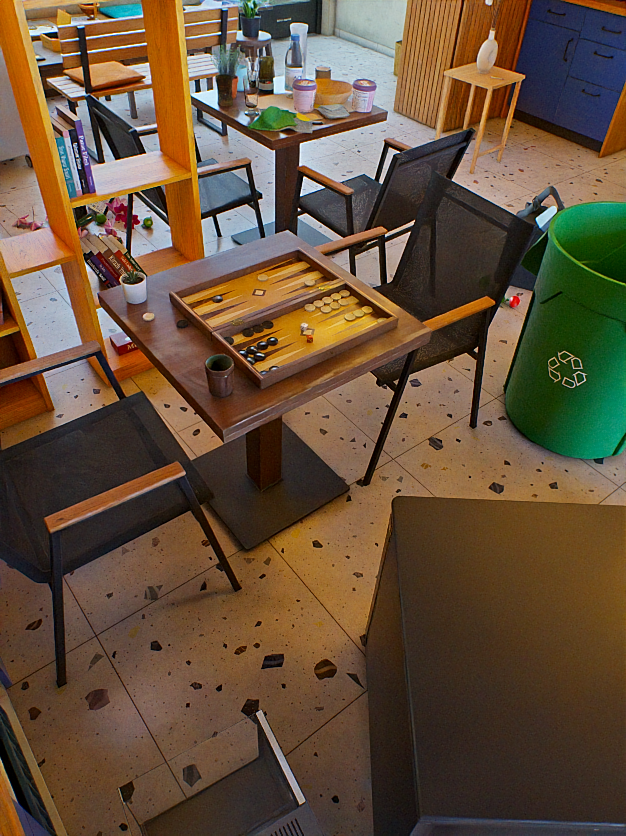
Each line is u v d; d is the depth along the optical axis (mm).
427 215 2297
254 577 1997
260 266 1889
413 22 4618
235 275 1848
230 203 2864
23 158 4167
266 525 2118
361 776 1600
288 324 1705
